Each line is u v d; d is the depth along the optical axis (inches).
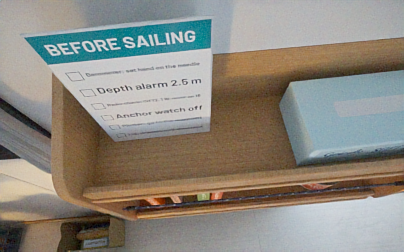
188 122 13.06
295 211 58.35
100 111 11.15
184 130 13.91
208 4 9.19
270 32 10.69
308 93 12.57
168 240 56.46
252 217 58.10
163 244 56.11
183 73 9.31
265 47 11.50
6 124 13.22
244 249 54.95
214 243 55.78
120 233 55.25
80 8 8.93
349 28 10.86
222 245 55.52
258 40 11.06
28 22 9.28
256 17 9.91
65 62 8.16
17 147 15.94
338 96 12.41
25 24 9.35
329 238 55.30
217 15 9.67
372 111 11.91
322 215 57.67
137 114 11.74
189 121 12.97
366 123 11.63
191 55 8.48
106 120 11.95
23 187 30.29
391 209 57.66
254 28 10.41
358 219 56.93
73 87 9.39
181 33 7.56
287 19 10.13
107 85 9.50
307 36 11.09
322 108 12.12
